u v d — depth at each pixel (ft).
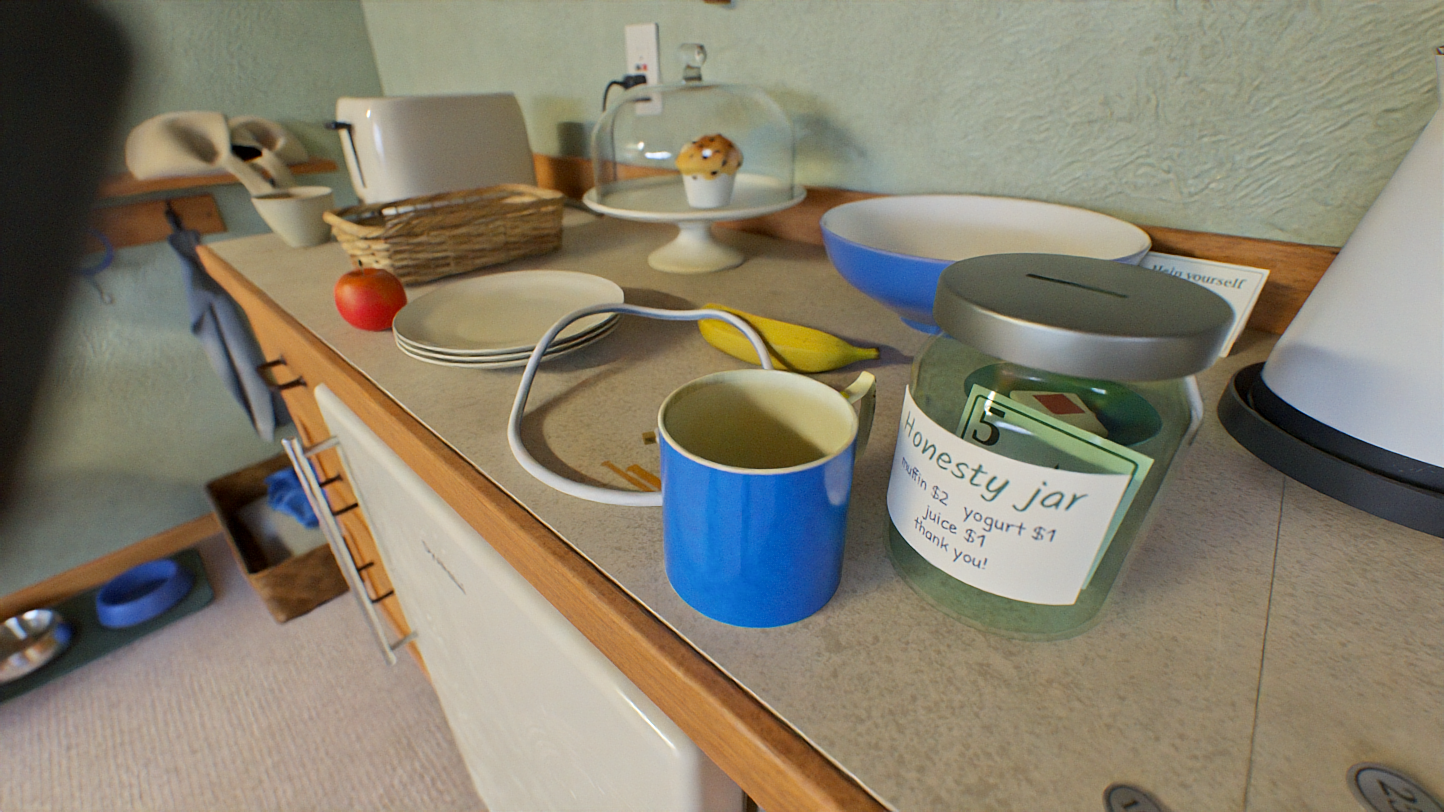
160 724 3.745
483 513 1.090
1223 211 1.651
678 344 1.661
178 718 3.778
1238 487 1.048
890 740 0.667
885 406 1.329
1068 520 0.653
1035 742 0.661
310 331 1.840
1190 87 1.601
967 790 0.619
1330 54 1.412
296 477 5.080
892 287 1.445
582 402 1.377
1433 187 0.902
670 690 0.783
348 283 1.677
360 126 2.609
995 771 0.635
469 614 1.492
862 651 0.770
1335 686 0.712
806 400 0.893
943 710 0.696
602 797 1.236
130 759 3.554
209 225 4.569
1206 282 1.528
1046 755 0.648
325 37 4.757
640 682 0.850
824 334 1.434
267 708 3.825
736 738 0.697
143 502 4.906
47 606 4.626
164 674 4.065
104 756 3.574
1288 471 1.061
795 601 0.788
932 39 2.001
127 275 4.376
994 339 0.626
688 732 0.795
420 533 1.541
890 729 0.678
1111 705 0.697
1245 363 1.476
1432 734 0.659
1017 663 0.749
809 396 0.886
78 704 3.881
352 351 1.671
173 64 4.184
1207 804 0.602
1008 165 1.984
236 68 4.431
